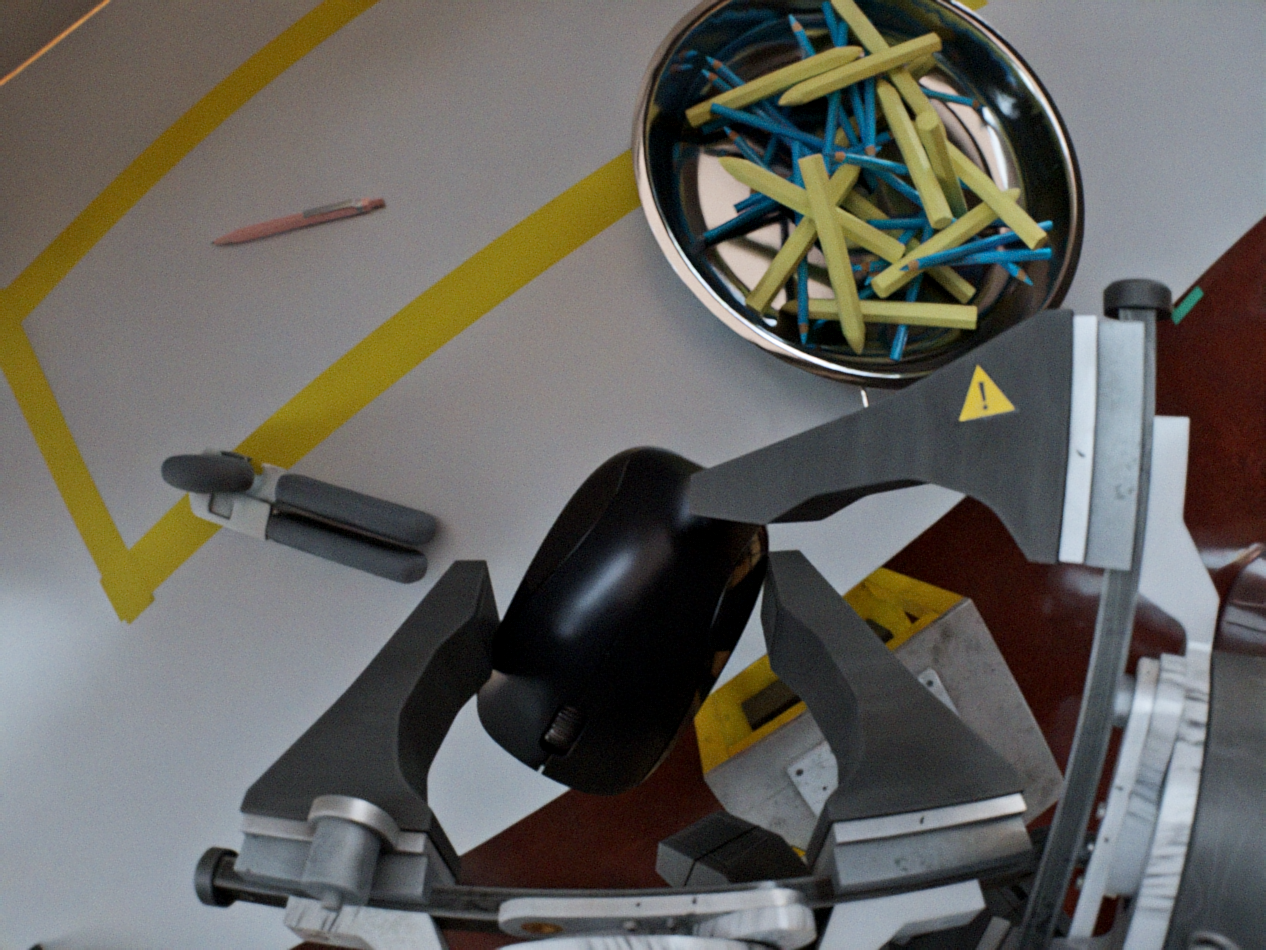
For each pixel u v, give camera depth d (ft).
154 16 1.411
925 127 1.020
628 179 1.381
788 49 1.348
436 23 1.395
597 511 0.552
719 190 1.352
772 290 1.228
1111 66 1.370
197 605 1.384
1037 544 0.323
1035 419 0.325
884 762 0.400
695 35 1.209
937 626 2.311
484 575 0.568
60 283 1.403
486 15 1.394
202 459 1.200
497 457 1.378
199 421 1.390
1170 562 0.291
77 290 1.402
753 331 1.169
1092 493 0.310
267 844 0.357
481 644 0.544
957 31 1.213
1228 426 3.830
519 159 1.386
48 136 1.411
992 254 1.171
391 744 0.420
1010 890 1.366
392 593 1.377
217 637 1.382
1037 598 3.840
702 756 2.524
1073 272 1.161
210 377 1.391
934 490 1.363
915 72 1.254
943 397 0.362
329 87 1.397
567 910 0.297
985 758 0.393
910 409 0.375
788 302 1.319
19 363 1.401
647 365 1.376
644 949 0.269
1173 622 3.819
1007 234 1.175
